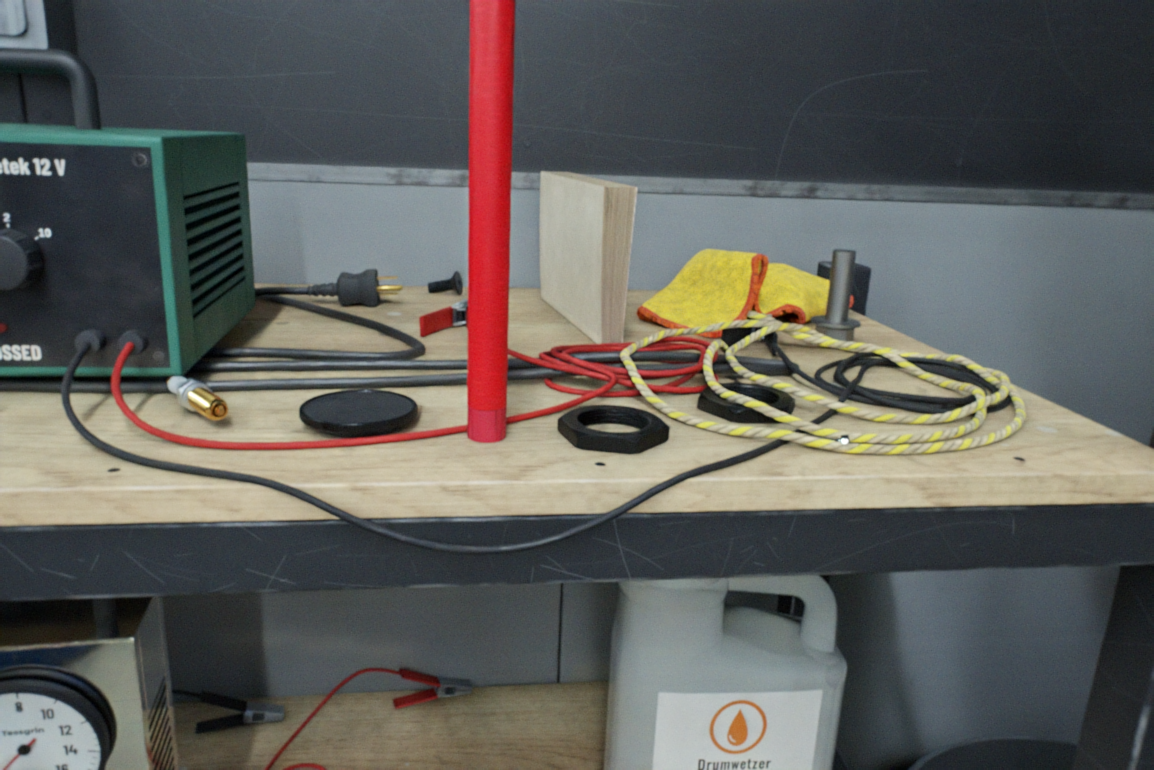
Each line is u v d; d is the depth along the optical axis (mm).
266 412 432
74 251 422
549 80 754
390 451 388
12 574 345
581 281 618
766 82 780
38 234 418
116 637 527
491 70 357
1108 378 913
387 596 871
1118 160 847
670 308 675
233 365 495
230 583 359
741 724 679
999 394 478
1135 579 448
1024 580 972
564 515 372
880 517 392
